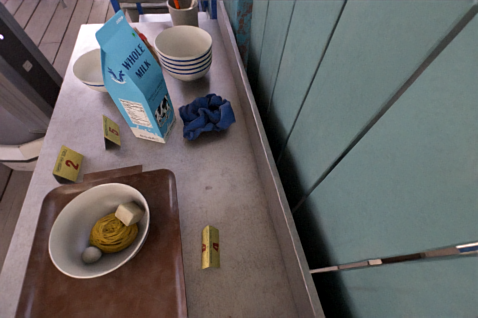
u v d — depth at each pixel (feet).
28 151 3.990
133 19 4.867
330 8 0.874
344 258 1.036
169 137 1.780
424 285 0.636
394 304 0.763
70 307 1.152
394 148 0.670
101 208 1.360
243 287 1.257
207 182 1.590
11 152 3.943
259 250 1.367
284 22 1.315
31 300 1.141
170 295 1.206
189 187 1.561
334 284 1.169
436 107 0.533
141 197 1.269
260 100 2.089
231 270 1.299
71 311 1.144
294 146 1.436
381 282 0.811
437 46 0.519
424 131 0.571
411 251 0.663
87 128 1.780
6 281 1.207
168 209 1.456
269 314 1.197
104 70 1.208
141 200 1.307
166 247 1.333
